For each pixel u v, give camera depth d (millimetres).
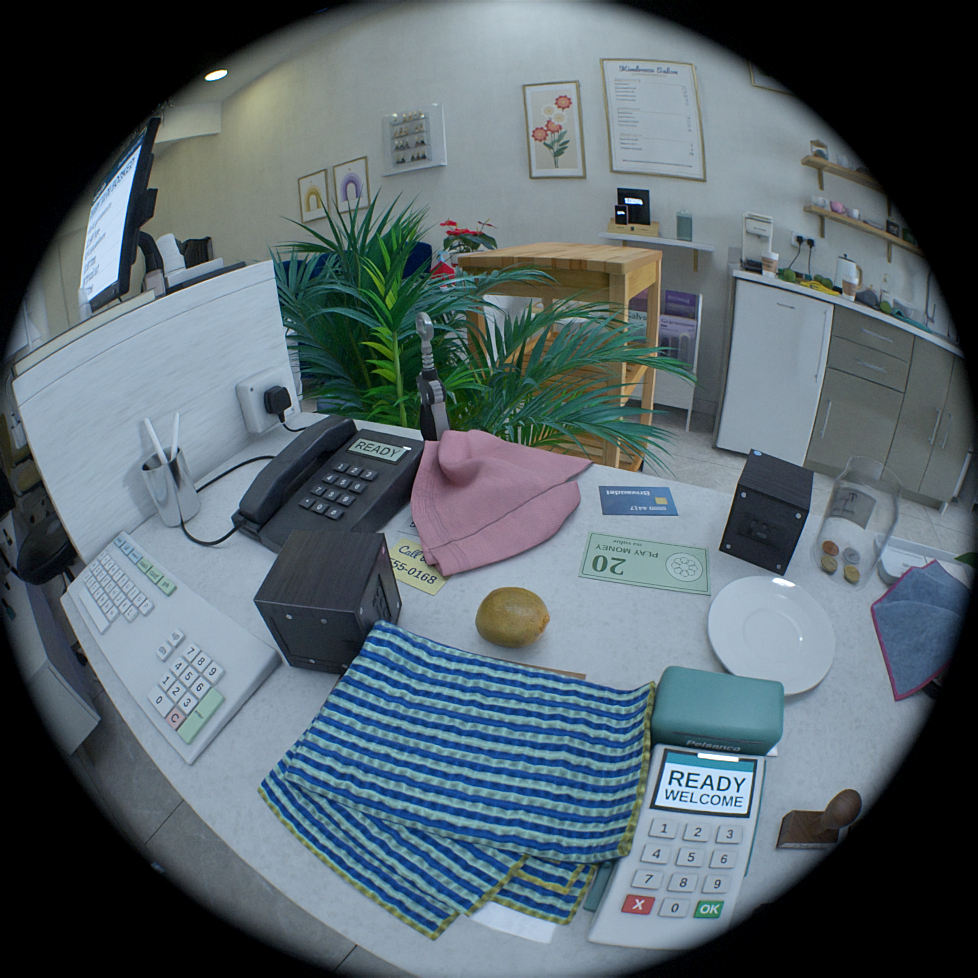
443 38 1705
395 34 1754
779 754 225
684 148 1648
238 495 551
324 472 508
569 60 1578
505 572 414
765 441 1859
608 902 148
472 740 253
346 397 868
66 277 3189
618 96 1615
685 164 1703
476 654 312
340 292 867
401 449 515
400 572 420
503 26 1541
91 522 429
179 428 550
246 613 378
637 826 185
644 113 1620
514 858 191
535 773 230
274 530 448
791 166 1399
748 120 1366
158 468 453
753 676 277
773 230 1673
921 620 248
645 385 1760
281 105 2363
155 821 677
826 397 1590
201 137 2598
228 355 602
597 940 128
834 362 1492
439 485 524
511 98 1866
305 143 2524
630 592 380
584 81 1639
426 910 169
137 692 278
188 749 243
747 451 1934
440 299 785
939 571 302
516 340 997
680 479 1874
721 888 135
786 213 1576
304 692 310
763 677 275
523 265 1124
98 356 394
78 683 805
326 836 208
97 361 395
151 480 456
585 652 333
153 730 258
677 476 1895
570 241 2267
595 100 1693
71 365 357
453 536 449
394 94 2077
